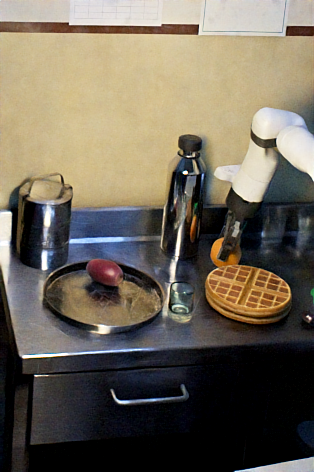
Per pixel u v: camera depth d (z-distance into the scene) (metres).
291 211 2.056
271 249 1.994
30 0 1.824
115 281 1.767
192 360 1.610
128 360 1.584
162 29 1.895
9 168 1.926
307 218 2.070
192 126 1.977
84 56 1.881
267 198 2.068
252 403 1.668
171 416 1.642
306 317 1.694
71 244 1.961
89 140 1.941
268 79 1.977
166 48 1.910
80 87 1.900
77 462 2.192
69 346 1.581
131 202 2.005
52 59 1.870
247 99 1.982
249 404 1.667
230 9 1.904
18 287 1.769
